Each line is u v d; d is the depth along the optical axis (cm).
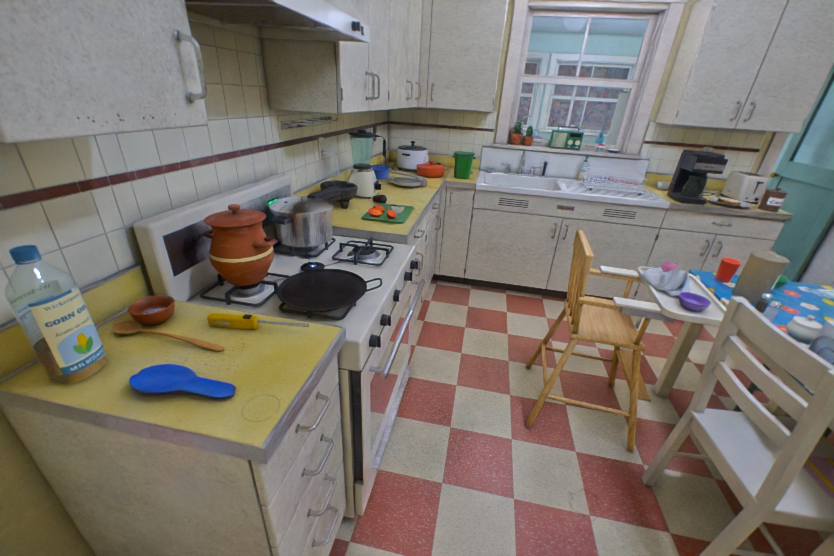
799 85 236.2
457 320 271.7
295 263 142.4
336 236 171.0
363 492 132.9
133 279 101.0
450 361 229.2
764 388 107.1
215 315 94.4
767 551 139.8
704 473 168.5
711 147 287.2
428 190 245.8
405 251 159.5
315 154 198.2
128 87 61.5
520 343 250.5
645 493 158.0
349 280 122.5
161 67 67.0
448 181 276.9
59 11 50.7
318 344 91.6
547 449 175.2
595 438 182.6
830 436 192.5
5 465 79.3
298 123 165.1
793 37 226.8
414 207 207.1
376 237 169.0
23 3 46.8
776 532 146.4
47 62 50.1
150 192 103.8
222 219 106.3
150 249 99.7
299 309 113.2
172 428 67.0
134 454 74.7
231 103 130.5
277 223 137.7
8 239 73.9
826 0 216.9
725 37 232.8
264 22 115.3
